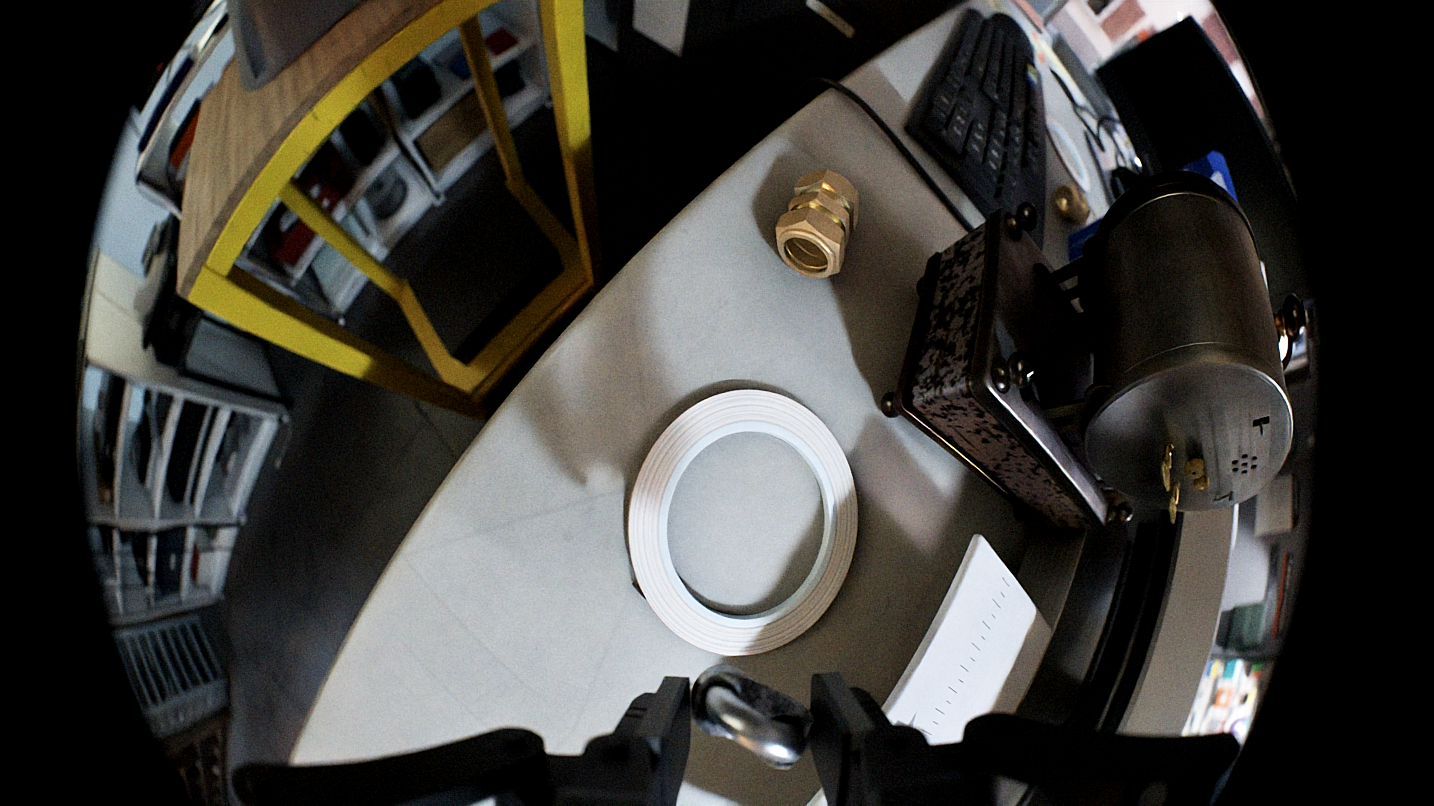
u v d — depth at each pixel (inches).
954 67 9.71
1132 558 5.58
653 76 42.85
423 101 28.73
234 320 7.00
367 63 6.65
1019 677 5.02
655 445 6.49
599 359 6.73
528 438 6.34
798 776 6.26
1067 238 10.52
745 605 6.61
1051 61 15.66
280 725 23.53
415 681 5.24
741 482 6.89
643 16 35.07
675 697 3.13
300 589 30.25
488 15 32.90
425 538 5.74
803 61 28.63
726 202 7.57
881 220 8.28
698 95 40.95
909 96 9.42
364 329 36.99
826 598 6.65
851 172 8.33
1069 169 11.49
